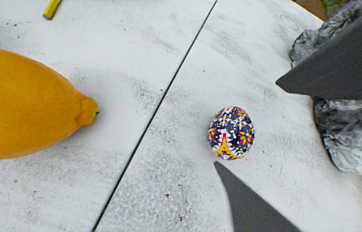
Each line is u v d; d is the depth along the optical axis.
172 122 0.122
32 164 0.084
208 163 0.116
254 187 0.118
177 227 0.092
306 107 0.181
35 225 0.073
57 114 0.065
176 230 0.091
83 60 0.123
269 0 0.303
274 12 0.281
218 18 0.208
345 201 0.138
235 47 0.189
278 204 0.117
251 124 0.092
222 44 0.184
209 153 0.119
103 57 0.129
